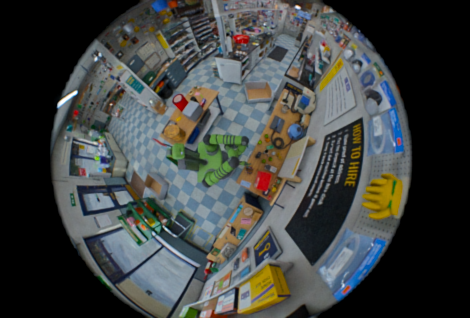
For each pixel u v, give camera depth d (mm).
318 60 1098
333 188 459
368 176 213
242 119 2432
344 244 125
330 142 668
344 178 394
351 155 386
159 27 828
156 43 1248
